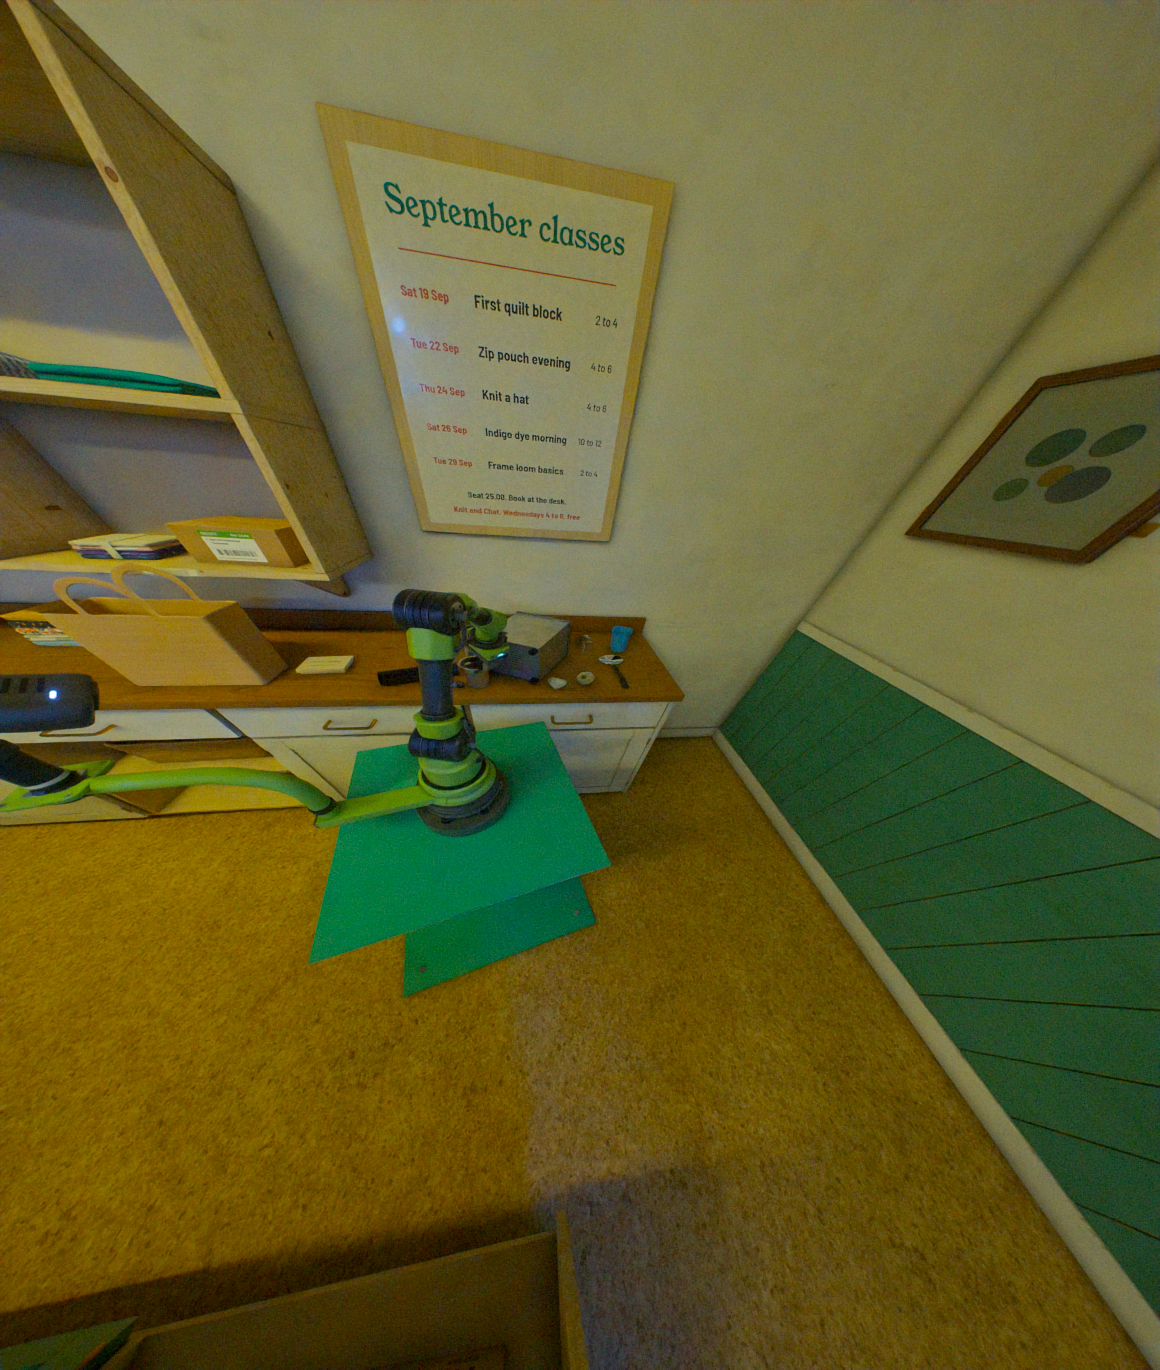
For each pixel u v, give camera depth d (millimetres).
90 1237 577
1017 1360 546
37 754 866
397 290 560
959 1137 736
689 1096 758
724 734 1752
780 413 758
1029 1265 616
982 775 753
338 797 1158
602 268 563
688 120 479
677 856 1249
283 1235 590
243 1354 470
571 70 444
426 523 849
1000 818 725
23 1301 531
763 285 607
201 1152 654
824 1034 862
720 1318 557
